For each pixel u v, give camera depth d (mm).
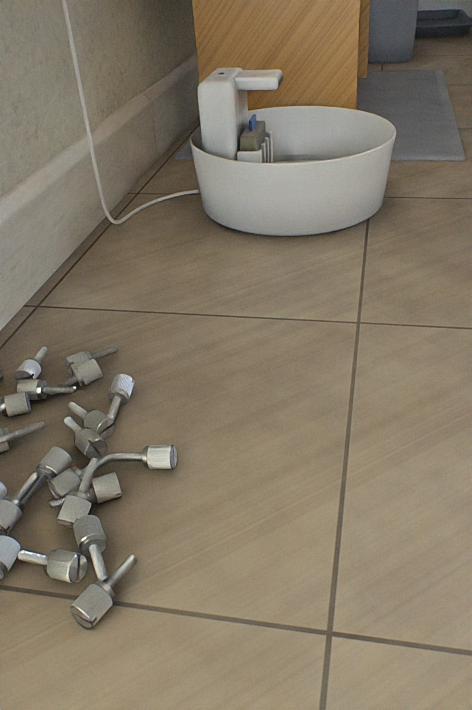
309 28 893
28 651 331
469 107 1131
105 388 513
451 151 932
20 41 623
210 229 759
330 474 421
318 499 404
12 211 605
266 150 794
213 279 655
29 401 496
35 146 663
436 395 482
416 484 410
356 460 431
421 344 538
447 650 318
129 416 482
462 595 343
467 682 305
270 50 918
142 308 614
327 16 880
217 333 570
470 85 1262
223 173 707
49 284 666
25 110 640
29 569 373
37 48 655
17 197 619
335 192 697
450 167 886
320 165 672
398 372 508
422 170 883
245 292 629
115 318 602
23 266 628
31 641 335
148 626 339
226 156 753
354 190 707
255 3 888
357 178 699
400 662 315
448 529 379
